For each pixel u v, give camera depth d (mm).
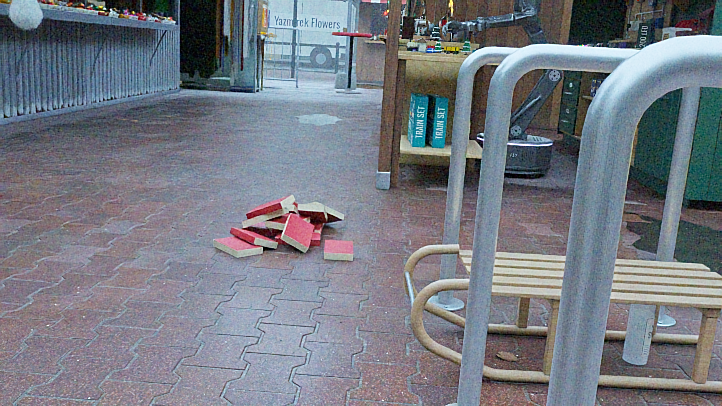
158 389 1580
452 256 2179
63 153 4561
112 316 1974
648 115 4593
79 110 7116
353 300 2218
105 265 2406
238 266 2486
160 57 9468
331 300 2206
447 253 1954
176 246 2676
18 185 3552
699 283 1810
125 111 7305
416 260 1957
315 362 1766
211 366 1709
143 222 2991
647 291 1728
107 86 7792
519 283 1724
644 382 1713
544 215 3615
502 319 2135
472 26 4237
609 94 655
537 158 4642
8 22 5712
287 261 2577
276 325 1982
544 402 1631
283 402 1558
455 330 2029
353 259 2651
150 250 2607
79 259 2453
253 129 6451
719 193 3952
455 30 4296
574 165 5445
